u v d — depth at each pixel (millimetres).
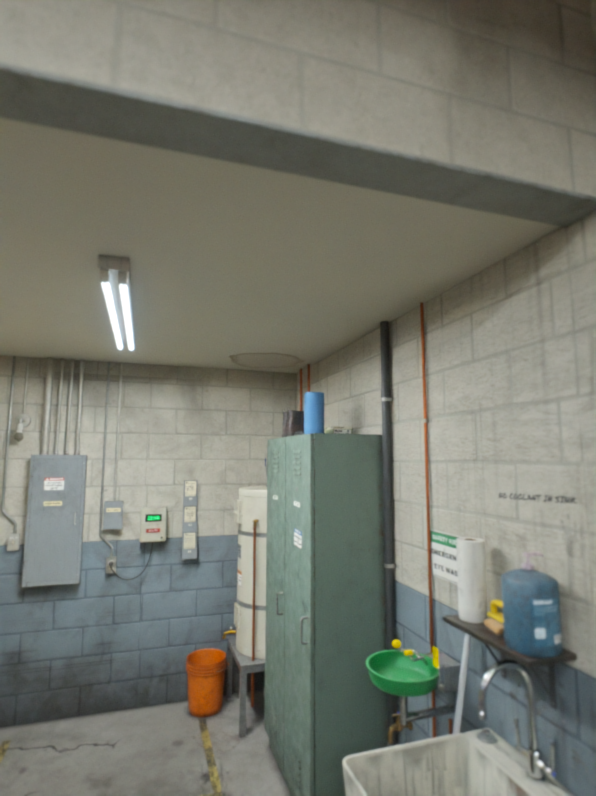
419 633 2213
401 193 1322
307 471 2457
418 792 1621
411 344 2389
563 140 1350
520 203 1371
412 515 2314
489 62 1296
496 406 1790
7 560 3361
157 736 3144
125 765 2845
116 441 3651
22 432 3486
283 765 2642
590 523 1392
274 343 3112
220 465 3903
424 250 1712
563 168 1336
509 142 1284
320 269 1888
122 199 1378
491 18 1318
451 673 1895
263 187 1316
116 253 1744
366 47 1173
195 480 3824
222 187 1316
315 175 1239
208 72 1033
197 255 1760
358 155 1156
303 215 1467
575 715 1410
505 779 1503
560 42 1397
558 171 1329
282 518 2861
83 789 2635
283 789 2644
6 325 2701
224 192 1341
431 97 1218
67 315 2508
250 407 4042
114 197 1368
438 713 1915
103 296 2211
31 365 3557
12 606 3337
